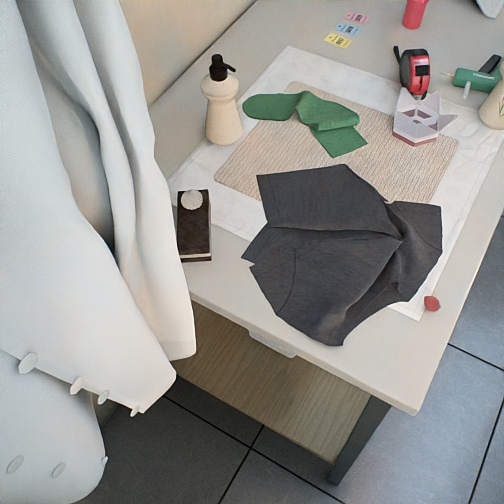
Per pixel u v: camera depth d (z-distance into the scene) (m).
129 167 0.410
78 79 0.326
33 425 0.441
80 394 0.585
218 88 0.883
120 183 0.408
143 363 0.581
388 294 0.814
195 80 1.096
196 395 1.598
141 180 0.429
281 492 1.449
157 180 0.436
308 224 0.870
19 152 0.314
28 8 0.299
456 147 0.981
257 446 1.515
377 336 0.781
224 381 1.435
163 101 1.062
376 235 0.851
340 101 1.051
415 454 1.501
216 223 0.892
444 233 0.878
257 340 1.498
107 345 0.519
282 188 0.925
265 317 0.798
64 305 0.451
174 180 0.944
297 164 0.960
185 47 1.094
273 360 1.467
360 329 0.787
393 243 0.832
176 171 0.956
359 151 0.976
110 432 1.539
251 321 0.795
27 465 0.470
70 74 0.325
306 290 0.819
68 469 0.538
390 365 0.756
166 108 1.051
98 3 0.322
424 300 0.789
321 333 0.769
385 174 0.945
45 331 0.424
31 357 0.388
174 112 1.044
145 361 0.581
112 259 0.452
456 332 1.706
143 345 0.560
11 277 0.369
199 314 1.546
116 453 1.507
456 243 0.870
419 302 0.808
